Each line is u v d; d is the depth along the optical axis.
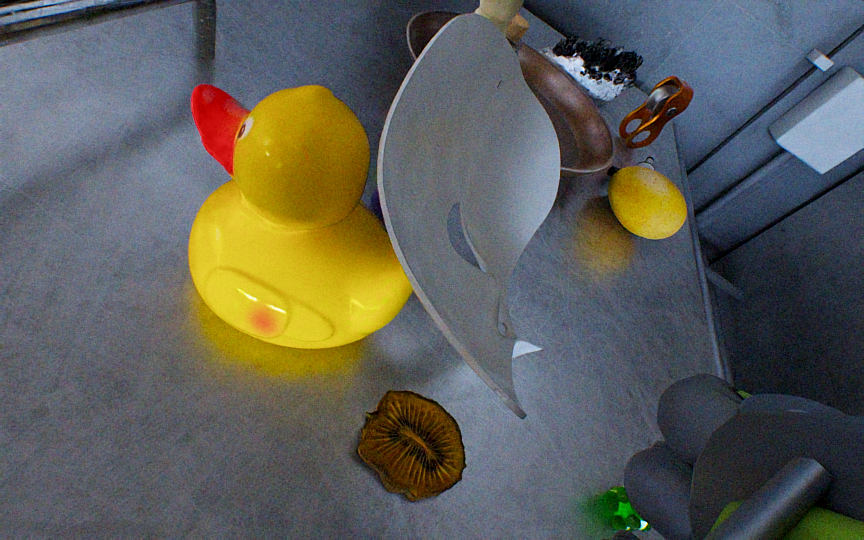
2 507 0.109
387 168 0.119
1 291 0.135
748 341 0.685
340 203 0.132
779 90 0.662
